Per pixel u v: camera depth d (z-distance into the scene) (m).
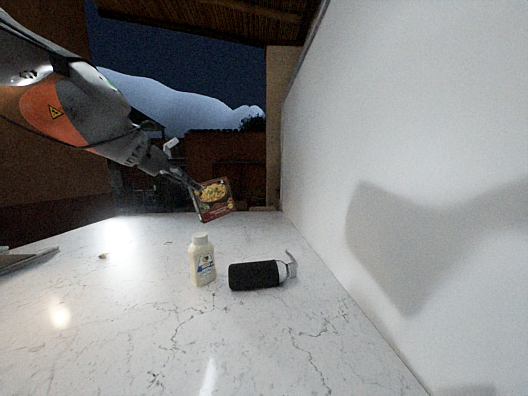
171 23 2.565
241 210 5.527
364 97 0.339
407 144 0.246
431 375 0.211
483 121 0.159
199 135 6.116
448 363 0.192
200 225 0.986
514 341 0.140
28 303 0.369
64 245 0.692
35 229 1.787
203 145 6.195
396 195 0.269
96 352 0.268
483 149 0.160
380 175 0.303
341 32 0.413
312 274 0.499
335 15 0.438
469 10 0.164
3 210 1.541
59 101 0.277
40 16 1.786
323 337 0.300
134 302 0.382
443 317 0.198
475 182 0.167
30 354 0.260
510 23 0.137
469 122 0.170
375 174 0.316
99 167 2.590
